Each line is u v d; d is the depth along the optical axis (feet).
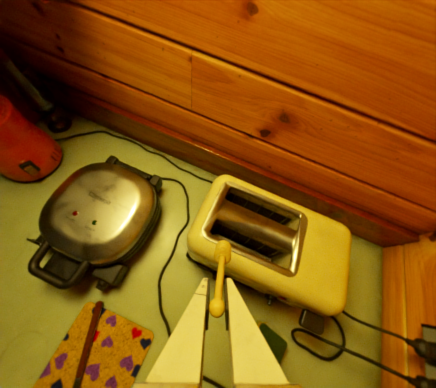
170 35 1.016
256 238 1.097
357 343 1.440
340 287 1.002
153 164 1.883
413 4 0.626
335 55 0.813
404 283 1.500
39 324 1.275
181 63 1.126
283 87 1.012
